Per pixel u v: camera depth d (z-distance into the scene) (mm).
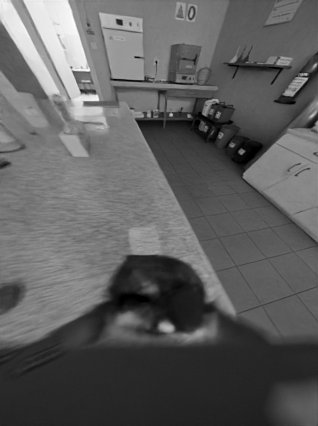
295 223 1258
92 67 2177
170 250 211
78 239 214
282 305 808
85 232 224
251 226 1203
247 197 1474
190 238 228
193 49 1902
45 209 252
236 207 1357
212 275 190
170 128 2890
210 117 2289
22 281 171
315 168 1000
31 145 420
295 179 1138
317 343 52
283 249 1065
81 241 212
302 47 1277
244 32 1750
